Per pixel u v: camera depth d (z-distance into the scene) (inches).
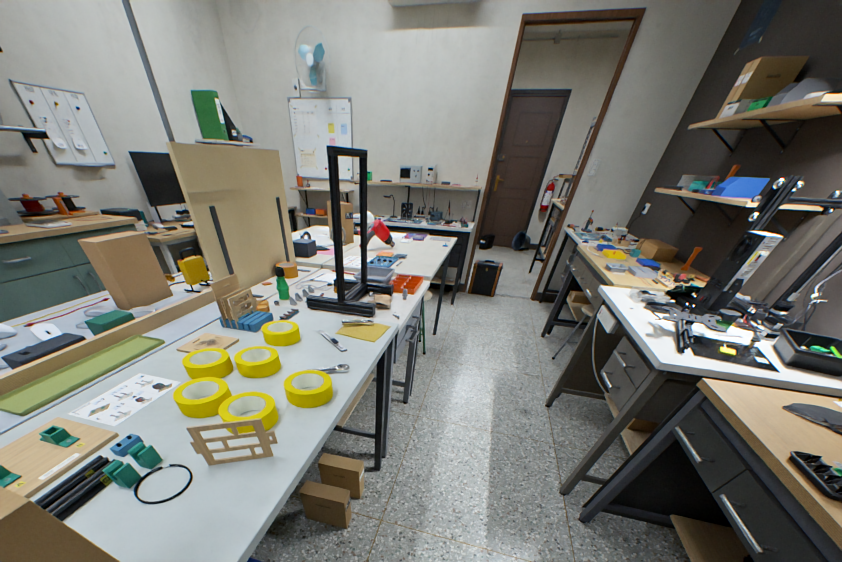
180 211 113.34
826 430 28.90
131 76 93.67
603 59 174.36
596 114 188.52
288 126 131.06
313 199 147.14
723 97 82.17
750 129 70.07
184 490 20.40
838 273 46.08
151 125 101.89
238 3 111.22
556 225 140.57
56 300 72.58
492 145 117.52
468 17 99.19
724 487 30.27
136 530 18.19
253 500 20.03
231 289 39.00
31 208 75.10
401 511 56.86
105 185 93.79
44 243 68.34
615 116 104.40
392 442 70.79
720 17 87.10
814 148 54.30
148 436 24.23
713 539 46.78
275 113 129.35
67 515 18.66
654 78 97.07
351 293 48.89
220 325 40.44
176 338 37.20
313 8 107.06
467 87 109.37
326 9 106.39
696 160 87.24
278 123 131.33
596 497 52.43
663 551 52.50
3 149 73.26
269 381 30.72
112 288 41.12
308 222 154.55
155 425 25.23
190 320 41.35
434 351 105.83
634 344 47.98
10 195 75.99
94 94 86.54
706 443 33.51
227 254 48.14
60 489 19.23
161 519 18.78
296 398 26.96
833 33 55.94
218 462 22.17
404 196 136.21
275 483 21.13
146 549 17.34
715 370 37.20
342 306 46.07
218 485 20.85
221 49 118.70
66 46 79.20
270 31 113.69
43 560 10.45
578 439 73.63
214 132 116.96
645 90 99.09
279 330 38.57
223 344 35.89
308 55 108.83
